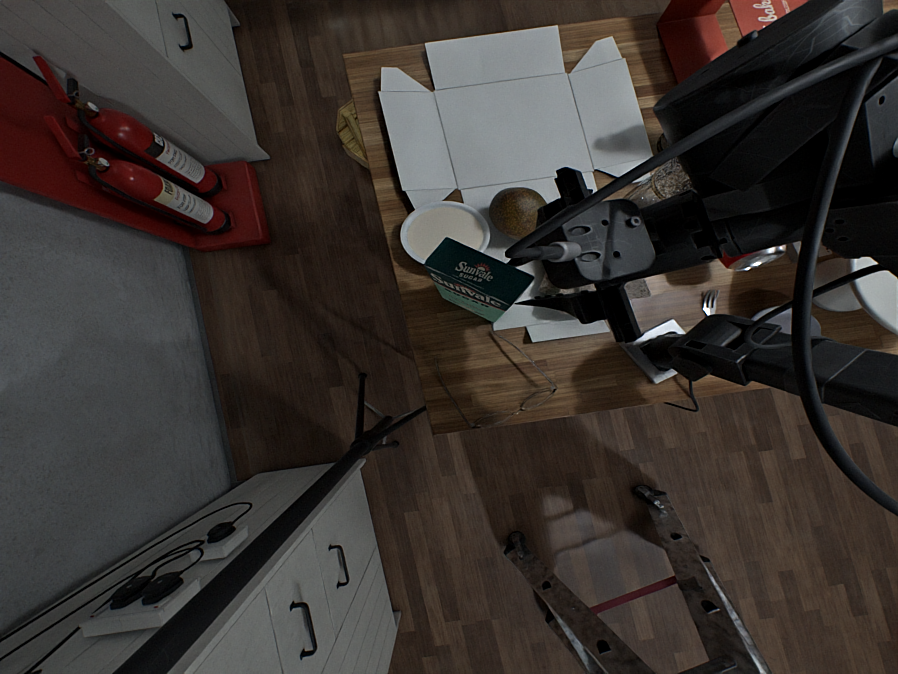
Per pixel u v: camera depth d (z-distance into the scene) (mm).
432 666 1282
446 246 258
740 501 1314
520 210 361
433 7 1417
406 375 1338
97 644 535
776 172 124
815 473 1320
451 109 443
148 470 1012
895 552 1305
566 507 1313
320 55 1406
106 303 1006
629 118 431
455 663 1282
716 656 695
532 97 444
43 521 755
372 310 1351
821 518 1311
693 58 447
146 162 1026
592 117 439
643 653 1285
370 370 1339
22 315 806
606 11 1417
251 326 1348
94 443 891
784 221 140
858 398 214
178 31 980
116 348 1004
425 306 431
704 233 167
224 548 727
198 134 1186
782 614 1293
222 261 1361
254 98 1396
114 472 920
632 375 427
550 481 1318
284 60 1405
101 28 798
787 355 252
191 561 721
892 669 1283
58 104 904
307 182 1378
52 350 847
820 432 93
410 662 1282
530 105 443
